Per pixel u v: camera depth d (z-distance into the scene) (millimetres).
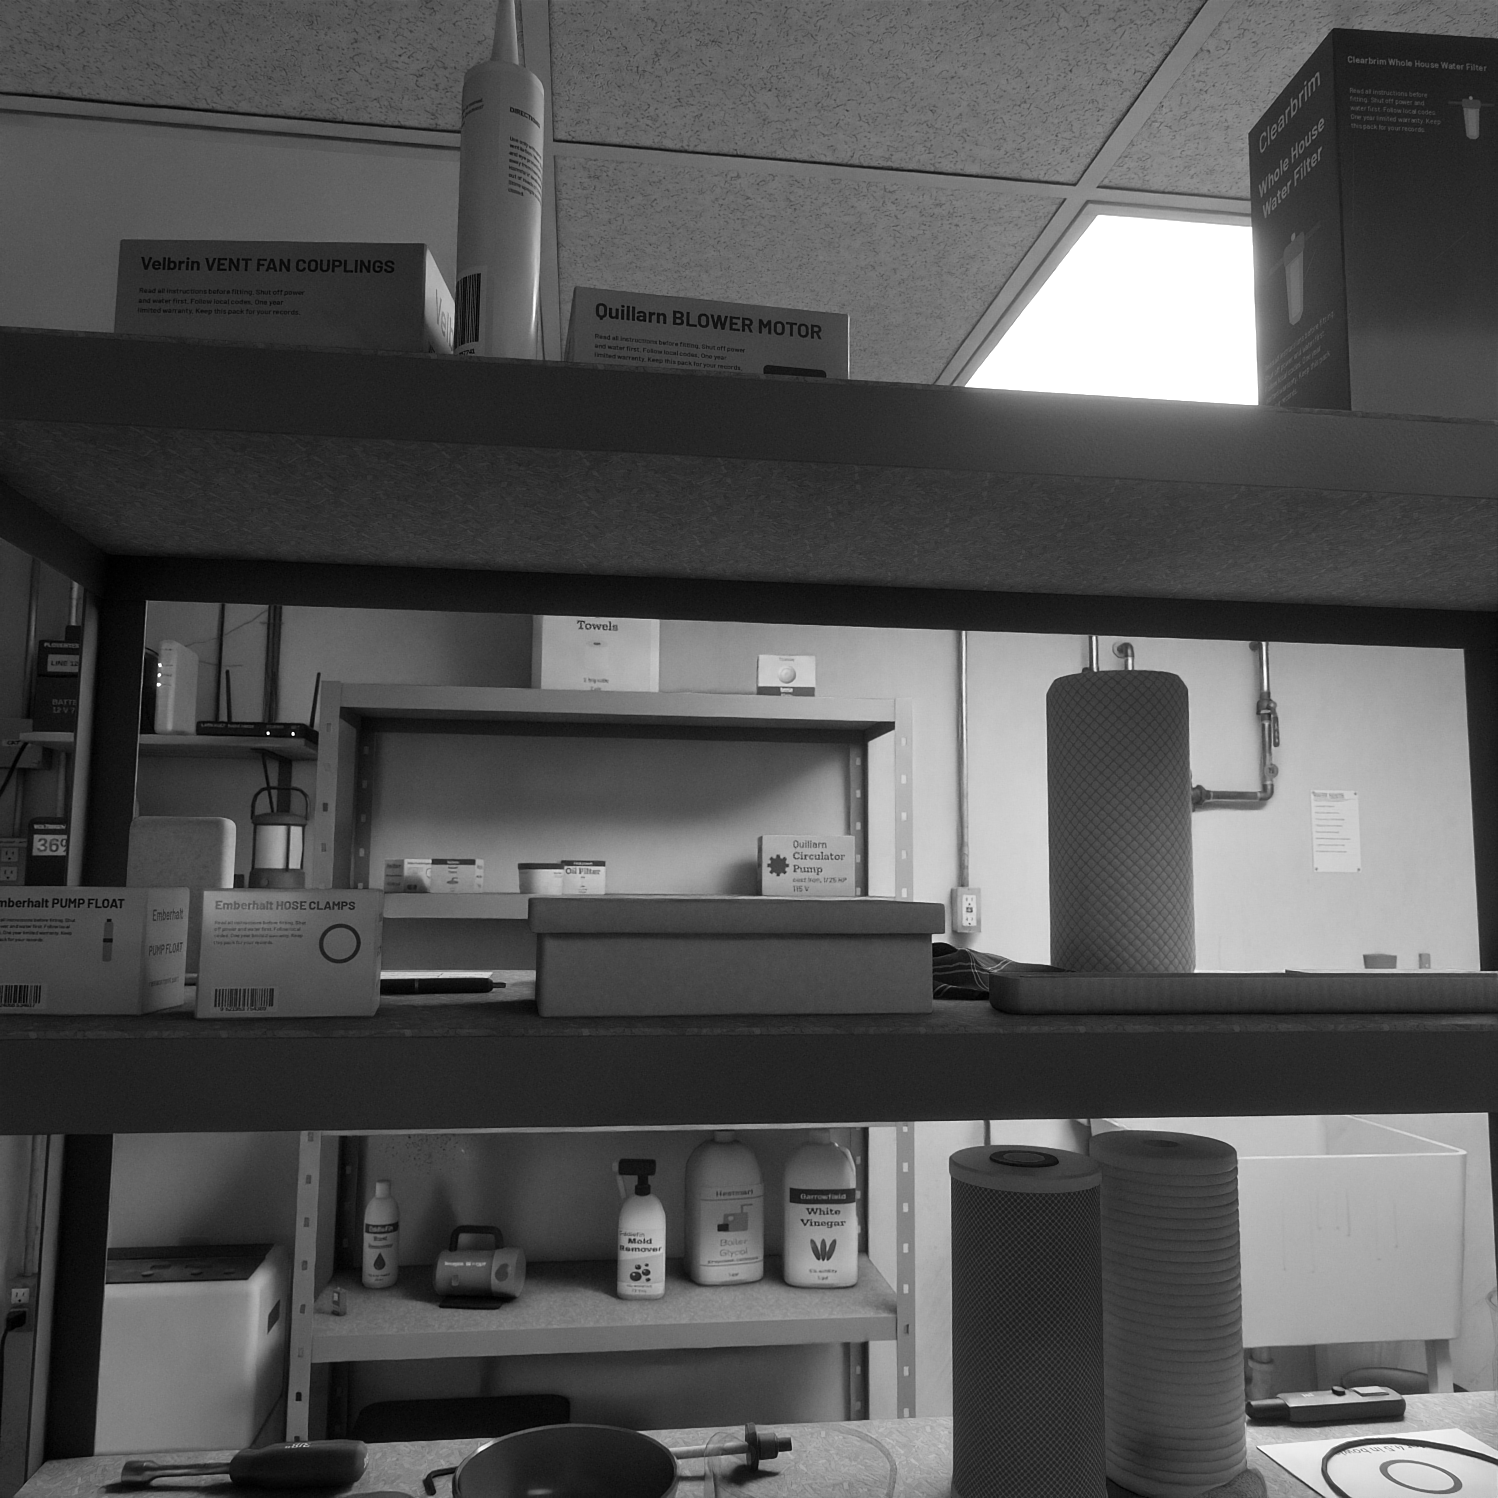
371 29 1165
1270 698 3050
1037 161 1367
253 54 1202
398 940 2774
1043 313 1720
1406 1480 960
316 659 2814
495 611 1093
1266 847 3065
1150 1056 684
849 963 726
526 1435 885
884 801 2952
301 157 1366
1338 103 934
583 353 865
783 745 2934
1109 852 974
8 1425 2572
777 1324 2365
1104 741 984
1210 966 3015
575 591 1104
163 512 932
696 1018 697
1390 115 937
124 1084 614
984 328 1770
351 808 2790
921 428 704
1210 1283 943
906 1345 2390
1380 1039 702
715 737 2883
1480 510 896
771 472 828
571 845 2845
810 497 881
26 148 1354
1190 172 1385
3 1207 2613
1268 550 1007
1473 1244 3028
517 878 2822
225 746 2511
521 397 676
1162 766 980
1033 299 1679
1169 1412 931
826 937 725
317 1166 2285
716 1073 652
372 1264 2529
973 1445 898
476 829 2821
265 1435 2430
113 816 1037
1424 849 3120
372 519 945
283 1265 2548
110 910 682
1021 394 716
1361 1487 948
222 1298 2337
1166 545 996
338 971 681
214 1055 621
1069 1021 700
